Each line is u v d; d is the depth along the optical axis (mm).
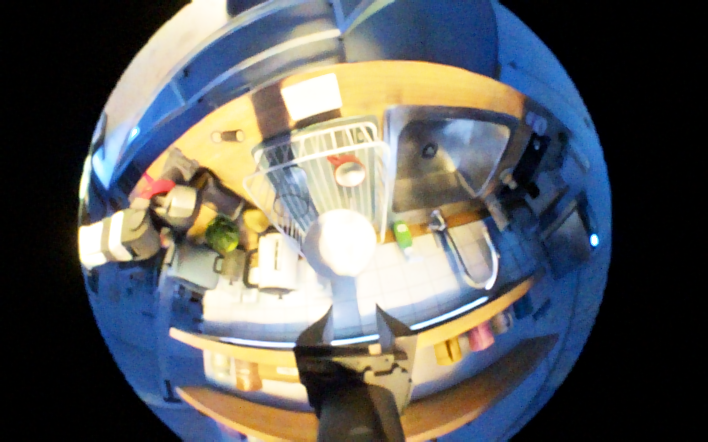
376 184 428
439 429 133
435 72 209
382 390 75
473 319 282
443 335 282
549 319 266
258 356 304
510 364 222
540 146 315
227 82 645
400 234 595
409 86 240
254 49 528
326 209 485
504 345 328
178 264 400
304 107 236
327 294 558
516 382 123
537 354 144
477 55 544
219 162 307
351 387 78
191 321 2409
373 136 329
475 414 123
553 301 300
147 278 1028
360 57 702
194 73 469
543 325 272
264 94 220
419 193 624
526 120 246
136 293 1152
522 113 235
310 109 241
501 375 204
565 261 284
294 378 295
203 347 308
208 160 293
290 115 267
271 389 388
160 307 737
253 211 421
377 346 300
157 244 148
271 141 300
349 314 535
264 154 307
